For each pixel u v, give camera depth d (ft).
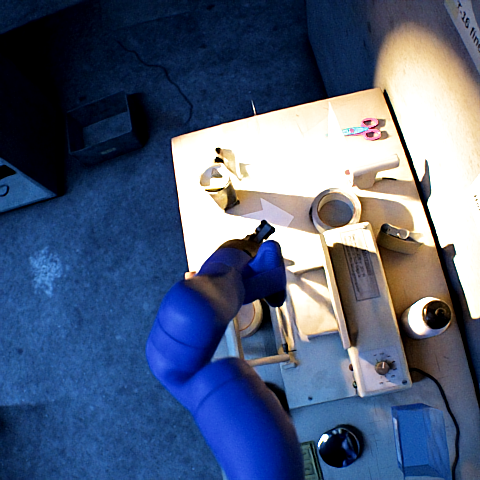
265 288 1.789
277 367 3.059
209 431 1.104
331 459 2.718
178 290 1.361
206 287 1.434
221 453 1.058
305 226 3.308
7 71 6.061
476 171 2.210
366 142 3.403
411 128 3.132
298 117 3.579
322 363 2.952
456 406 2.747
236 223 3.417
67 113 7.000
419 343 2.915
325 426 2.883
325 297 3.074
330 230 2.925
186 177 3.619
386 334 2.659
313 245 3.197
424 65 2.546
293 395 2.928
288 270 3.180
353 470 2.763
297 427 2.916
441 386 2.805
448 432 2.711
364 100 3.510
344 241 2.873
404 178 3.263
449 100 2.325
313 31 6.424
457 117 2.279
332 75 5.853
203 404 1.140
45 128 6.969
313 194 3.367
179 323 1.295
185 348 1.321
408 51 2.750
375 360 2.624
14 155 5.916
